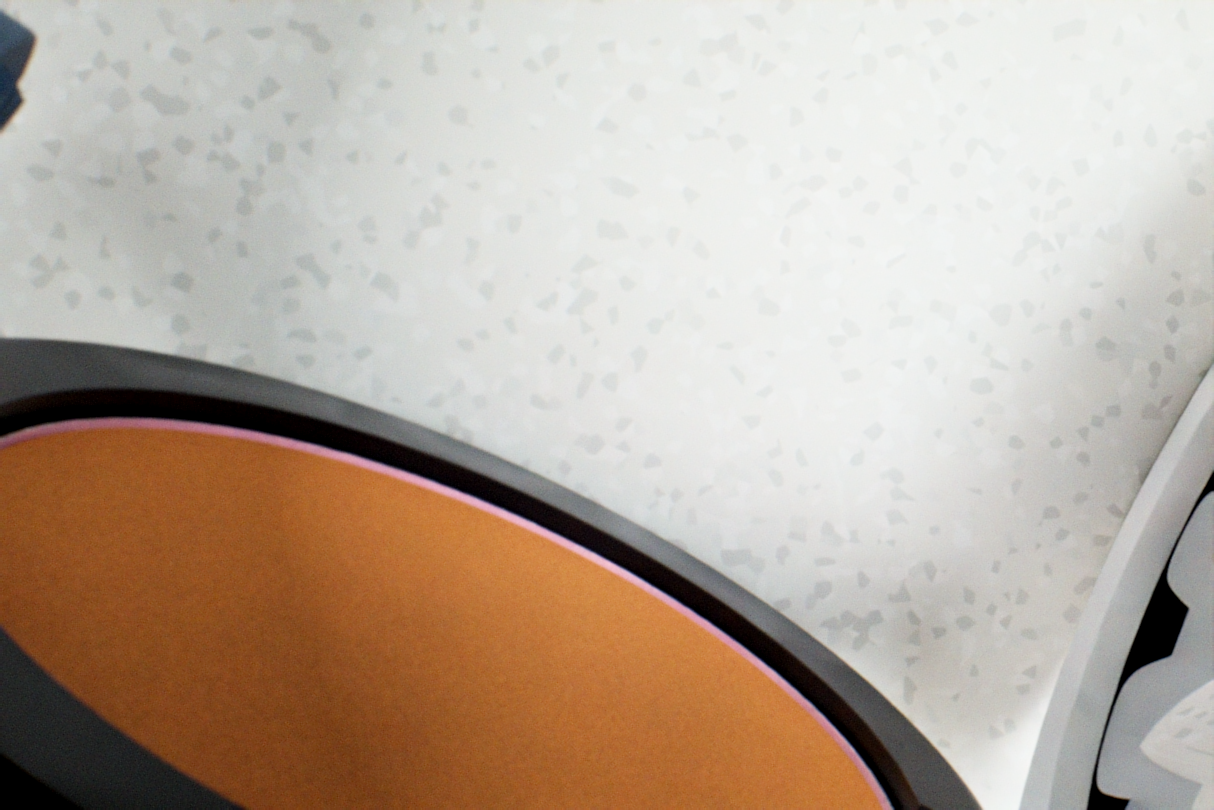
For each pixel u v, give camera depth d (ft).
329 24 0.432
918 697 0.486
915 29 0.455
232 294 0.440
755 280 0.459
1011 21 0.458
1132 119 0.468
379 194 0.441
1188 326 0.480
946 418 0.474
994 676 0.489
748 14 0.448
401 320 0.447
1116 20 0.463
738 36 0.448
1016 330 0.473
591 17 0.442
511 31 0.439
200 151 0.433
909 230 0.464
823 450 0.470
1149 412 0.482
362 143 0.438
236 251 0.438
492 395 0.454
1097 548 0.487
